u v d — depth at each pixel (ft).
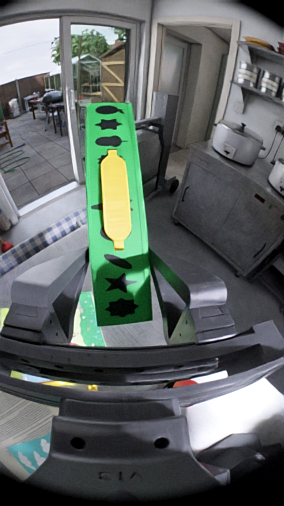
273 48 1.221
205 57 5.141
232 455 0.375
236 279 4.589
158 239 5.420
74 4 1.454
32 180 7.343
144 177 5.035
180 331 0.260
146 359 0.176
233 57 2.374
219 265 4.885
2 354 0.171
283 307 3.724
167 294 0.367
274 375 2.690
